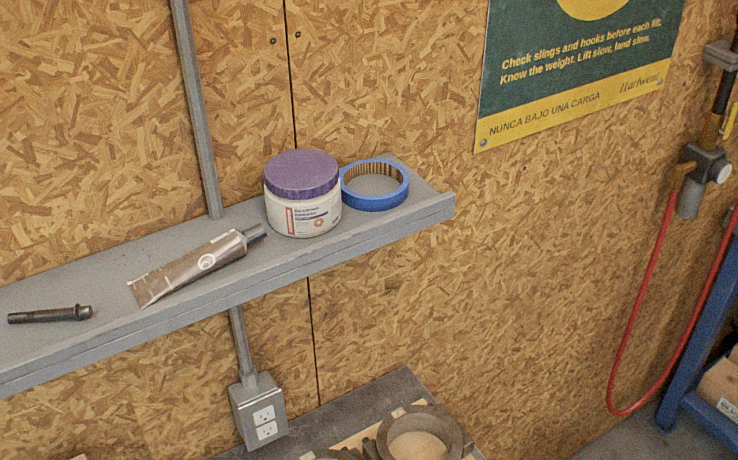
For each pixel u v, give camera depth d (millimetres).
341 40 799
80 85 662
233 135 792
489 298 1286
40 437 883
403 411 1098
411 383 1215
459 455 1031
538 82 1019
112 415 933
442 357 1314
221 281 711
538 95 1035
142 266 756
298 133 840
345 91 843
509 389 1554
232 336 974
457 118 974
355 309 1089
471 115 986
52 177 699
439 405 1118
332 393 1185
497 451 1724
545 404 1720
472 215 1117
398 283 1111
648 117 1243
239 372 1007
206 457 1098
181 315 698
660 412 2118
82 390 879
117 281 736
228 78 748
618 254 1477
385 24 819
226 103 764
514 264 1268
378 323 1143
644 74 1155
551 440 1893
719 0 1165
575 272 1414
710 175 1311
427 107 931
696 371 1949
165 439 1020
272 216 788
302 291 1000
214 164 777
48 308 704
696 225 1626
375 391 1202
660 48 1139
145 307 705
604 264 1466
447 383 1382
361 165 880
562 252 1339
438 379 1353
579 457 2073
